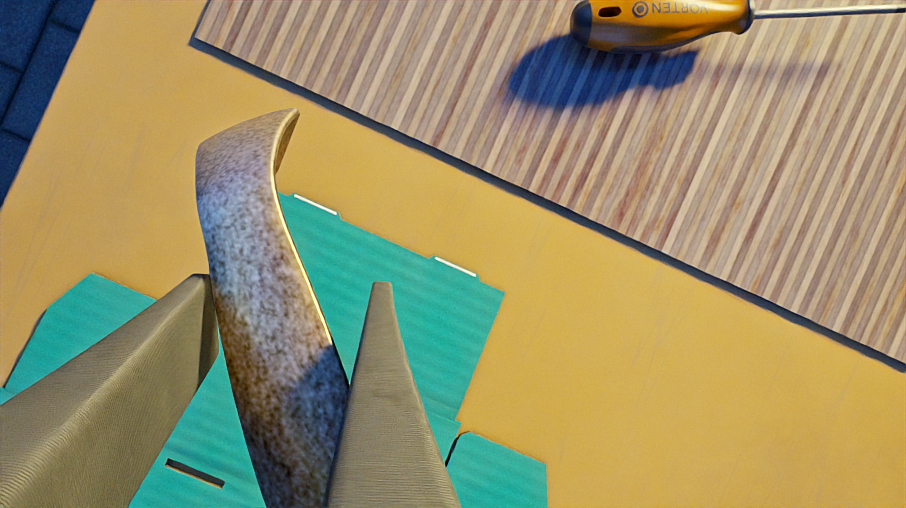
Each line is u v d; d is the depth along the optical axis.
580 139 0.332
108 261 0.318
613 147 0.334
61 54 1.018
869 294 0.347
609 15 0.314
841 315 0.346
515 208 0.333
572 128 0.332
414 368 0.328
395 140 0.328
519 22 0.329
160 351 0.091
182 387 0.100
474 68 0.327
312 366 0.103
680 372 0.342
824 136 0.343
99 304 0.315
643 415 0.341
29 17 1.014
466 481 0.332
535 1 0.329
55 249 0.316
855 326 0.347
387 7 0.323
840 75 0.343
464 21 0.326
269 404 0.102
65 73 0.315
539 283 0.335
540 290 0.335
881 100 0.345
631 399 0.341
